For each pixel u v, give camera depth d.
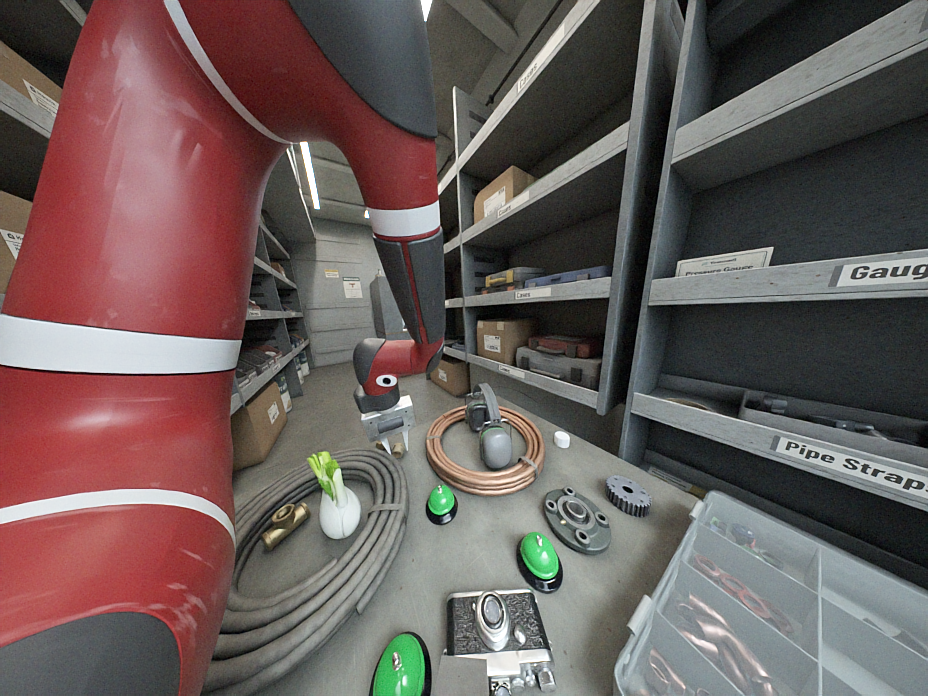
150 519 0.090
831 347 0.402
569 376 0.720
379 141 0.160
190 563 0.089
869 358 0.375
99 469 0.103
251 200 0.196
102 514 0.084
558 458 0.549
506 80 0.967
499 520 0.400
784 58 0.396
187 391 0.158
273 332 1.514
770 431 0.344
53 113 0.398
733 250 0.481
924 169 0.319
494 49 0.898
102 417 0.127
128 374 0.138
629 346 0.593
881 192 0.346
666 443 0.646
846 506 0.415
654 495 0.432
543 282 0.754
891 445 0.299
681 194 0.456
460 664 0.103
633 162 0.432
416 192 0.192
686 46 0.354
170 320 0.146
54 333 0.118
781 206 0.423
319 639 0.244
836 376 0.403
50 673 0.054
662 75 0.431
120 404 0.132
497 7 0.772
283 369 1.583
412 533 0.387
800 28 0.380
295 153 1.376
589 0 0.451
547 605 0.284
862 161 0.354
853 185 0.363
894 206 0.340
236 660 0.225
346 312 2.652
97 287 0.125
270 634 0.243
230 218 0.175
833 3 0.354
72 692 0.054
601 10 0.451
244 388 0.797
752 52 0.423
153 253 0.138
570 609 0.279
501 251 1.178
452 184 1.053
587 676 0.229
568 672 0.232
